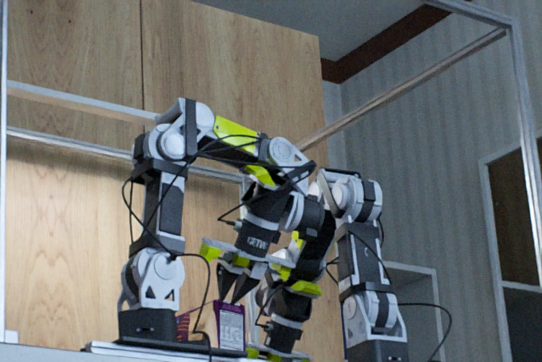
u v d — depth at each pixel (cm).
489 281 378.6
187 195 324.7
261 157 217.0
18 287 290.4
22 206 297.5
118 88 323.3
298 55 361.4
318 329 334.5
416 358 392.6
